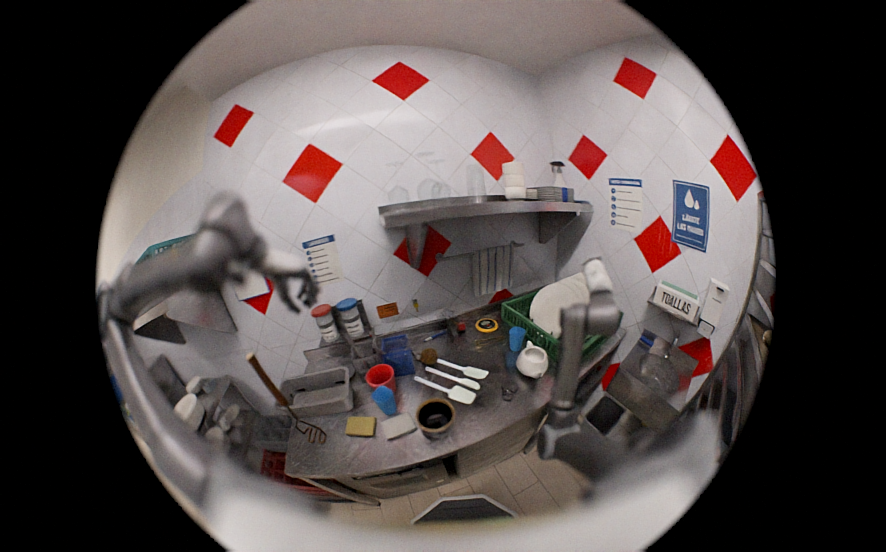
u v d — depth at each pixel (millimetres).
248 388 760
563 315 364
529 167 895
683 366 320
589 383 812
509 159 846
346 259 775
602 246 811
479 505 507
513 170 631
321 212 675
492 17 238
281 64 288
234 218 149
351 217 725
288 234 652
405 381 708
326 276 764
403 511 602
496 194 892
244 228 175
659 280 501
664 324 478
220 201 129
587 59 304
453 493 720
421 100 621
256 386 779
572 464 190
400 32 351
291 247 674
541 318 853
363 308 865
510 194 681
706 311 216
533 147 859
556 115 742
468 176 818
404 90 579
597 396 902
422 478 614
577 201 752
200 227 106
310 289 363
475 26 318
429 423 510
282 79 346
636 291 642
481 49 499
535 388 579
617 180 592
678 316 344
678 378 302
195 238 99
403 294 912
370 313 889
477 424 497
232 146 389
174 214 310
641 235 561
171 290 74
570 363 340
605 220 748
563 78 527
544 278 1197
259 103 357
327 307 748
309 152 567
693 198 228
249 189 513
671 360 393
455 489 746
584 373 567
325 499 528
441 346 891
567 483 573
